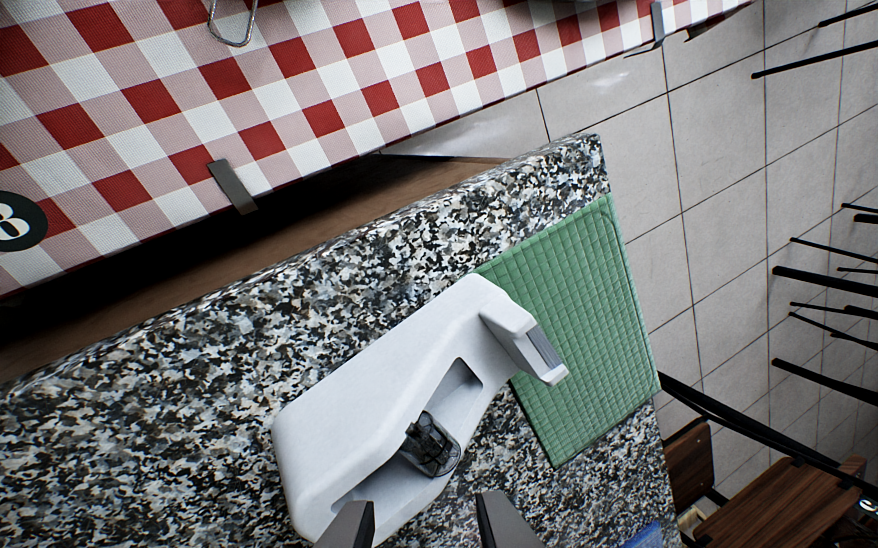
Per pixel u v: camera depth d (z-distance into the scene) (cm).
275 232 37.9
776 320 226.8
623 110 140.6
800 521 100.3
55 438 20.4
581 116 134.2
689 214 170.6
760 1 151.9
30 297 33.5
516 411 33.5
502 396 32.4
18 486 20.4
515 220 28.0
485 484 34.6
